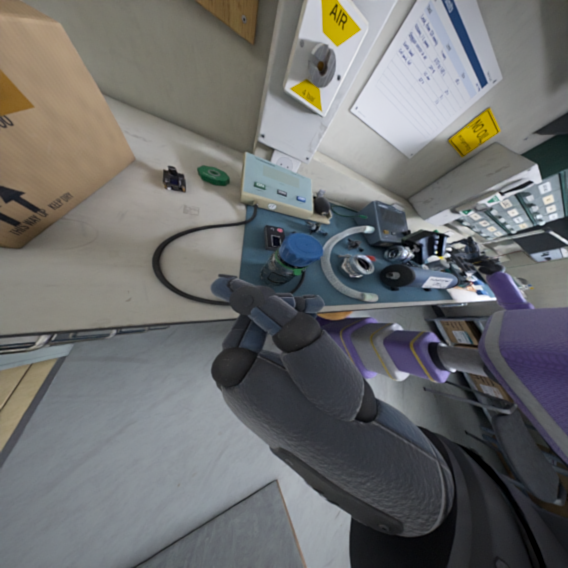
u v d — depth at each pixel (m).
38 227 0.169
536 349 0.295
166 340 0.779
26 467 0.484
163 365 0.730
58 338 0.585
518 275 1.617
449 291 0.654
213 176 0.327
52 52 0.149
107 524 0.496
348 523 0.745
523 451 0.948
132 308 0.176
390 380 1.276
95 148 0.206
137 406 0.637
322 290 0.322
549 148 0.479
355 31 0.183
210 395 0.751
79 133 0.184
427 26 0.271
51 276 0.160
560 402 0.264
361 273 0.343
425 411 1.278
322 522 0.708
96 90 0.191
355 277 0.373
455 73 0.329
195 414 0.698
